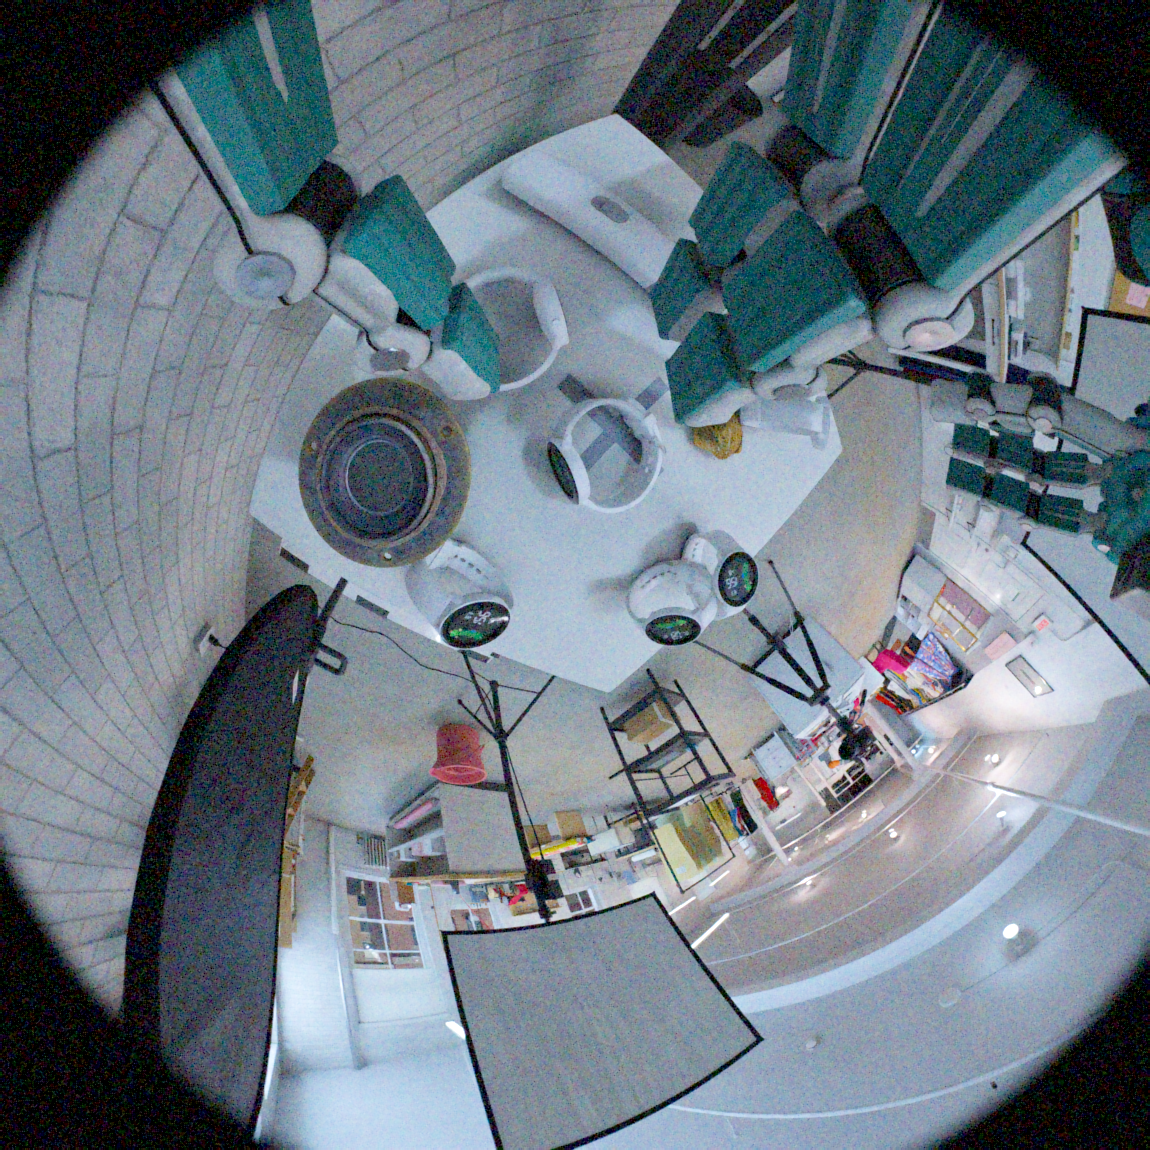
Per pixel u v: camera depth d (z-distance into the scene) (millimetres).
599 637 297
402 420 107
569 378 165
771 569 1705
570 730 1952
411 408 105
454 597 145
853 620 3012
